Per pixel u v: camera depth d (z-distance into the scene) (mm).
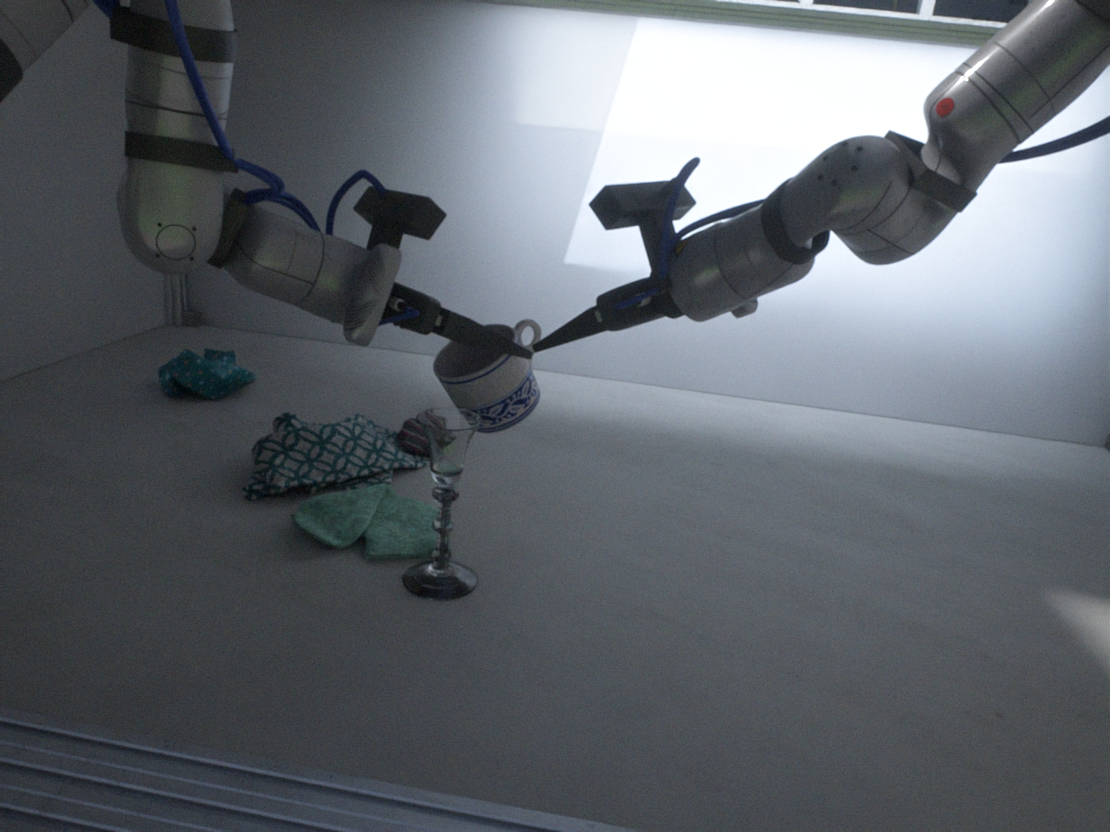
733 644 728
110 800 461
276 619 694
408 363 1475
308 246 678
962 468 1238
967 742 631
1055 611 843
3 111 1109
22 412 1072
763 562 883
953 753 617
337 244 703
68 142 1239
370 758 553
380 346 1550
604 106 1353
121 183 621
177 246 597
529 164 1401
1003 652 759
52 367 1256
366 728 580
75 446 987
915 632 777
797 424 1364
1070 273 1336
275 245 658
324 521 852
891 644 753
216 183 602
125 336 1446
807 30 1252
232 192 651
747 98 1318
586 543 883
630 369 1496
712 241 653
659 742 598
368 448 987
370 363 1451
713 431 1285
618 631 729
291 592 735
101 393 1170
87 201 1300
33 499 850
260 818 465
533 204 1422
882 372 1433
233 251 671
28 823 440
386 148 1426
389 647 673
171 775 483
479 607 744
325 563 789
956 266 1358
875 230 569
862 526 998
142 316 1487
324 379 1336
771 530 961
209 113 542
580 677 661
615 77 1336
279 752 550
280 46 1394
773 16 1253
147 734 552
